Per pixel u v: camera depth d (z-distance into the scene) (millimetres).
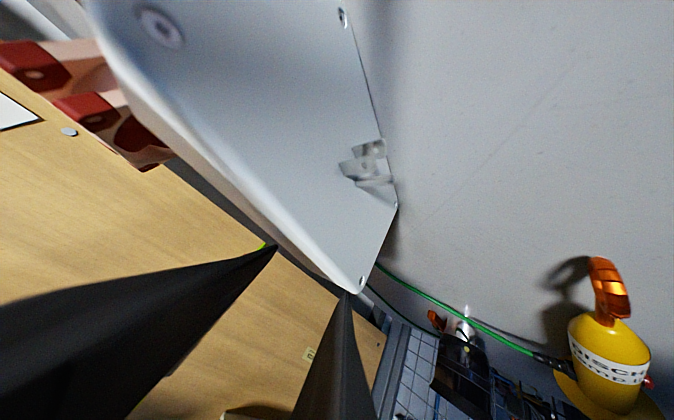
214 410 251
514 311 154
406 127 83
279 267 344
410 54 63
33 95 191
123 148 98
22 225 176
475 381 187
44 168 189
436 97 68
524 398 774
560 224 79
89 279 198
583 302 106
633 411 124
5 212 171
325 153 57
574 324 101
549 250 92
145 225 233
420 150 88
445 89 65
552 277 104
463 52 56
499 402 1542
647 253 70
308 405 59
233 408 265
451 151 81
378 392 525
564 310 120
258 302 310
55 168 194
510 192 80
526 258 104
